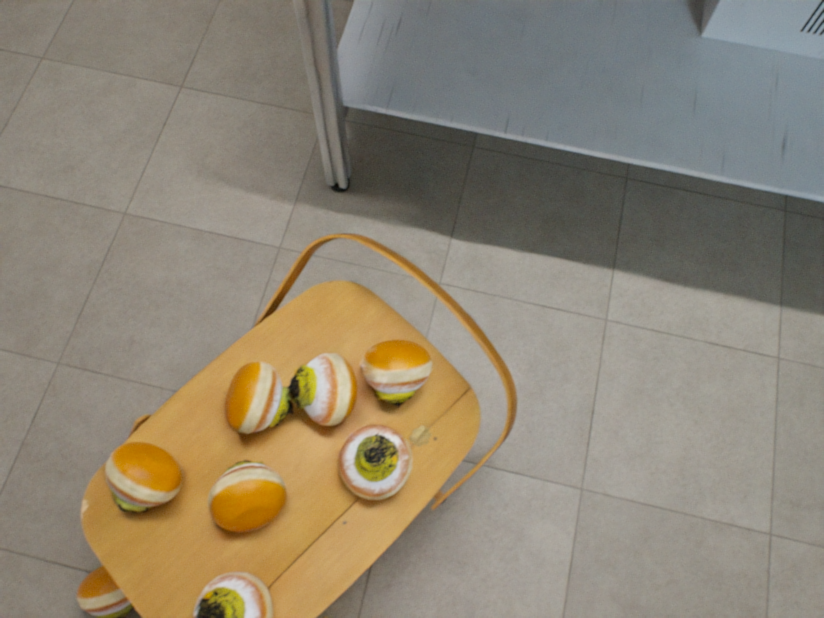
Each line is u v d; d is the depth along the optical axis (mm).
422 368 890
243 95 1449
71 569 1108
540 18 1236
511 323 1270
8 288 1284
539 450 1185
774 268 1316
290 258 1313
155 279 1294
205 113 1432
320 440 925
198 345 1248
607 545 1130
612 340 1260
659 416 1209
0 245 1316
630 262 1318
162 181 1371
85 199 1355
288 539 879
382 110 1164
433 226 1341
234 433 928
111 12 1527
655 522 1144
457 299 1286
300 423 934
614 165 1396
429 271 1306
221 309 1274
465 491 1159
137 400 1210
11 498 1147
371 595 1099
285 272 1302
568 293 1293
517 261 1316
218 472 909
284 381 955
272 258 1312
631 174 1389
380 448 847
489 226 1342
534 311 1279
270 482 836
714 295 1294
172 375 1227
